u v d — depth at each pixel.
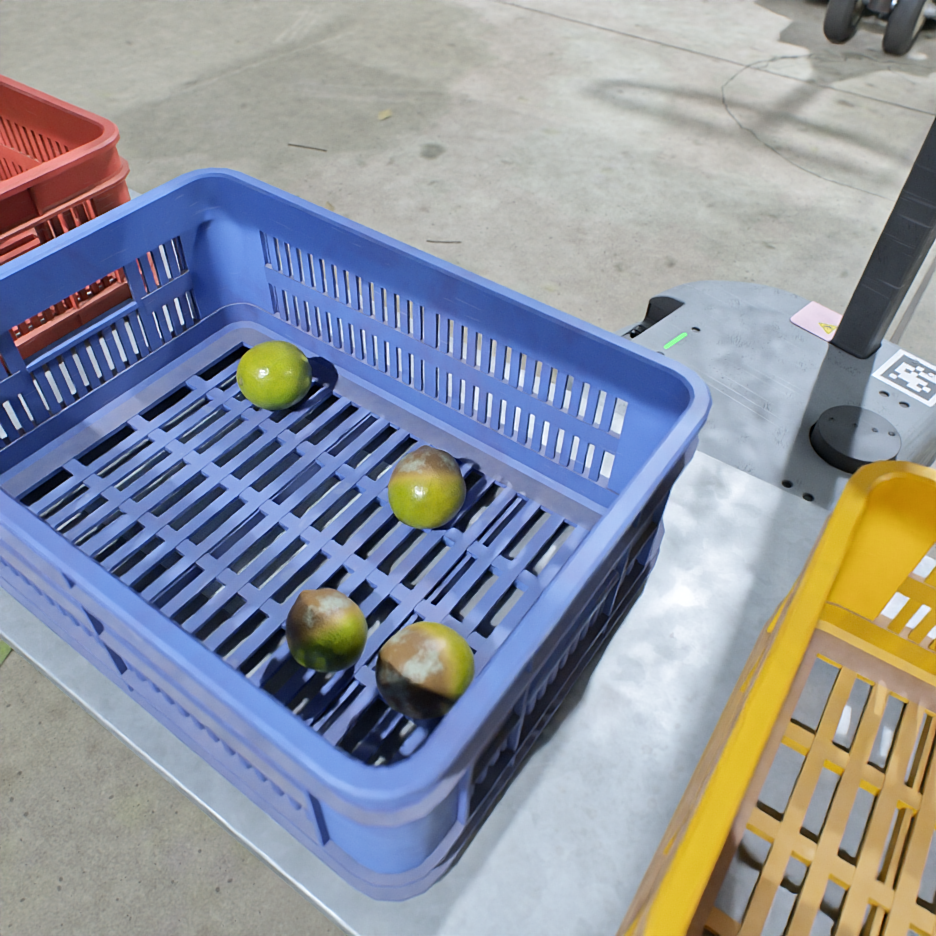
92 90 1.549
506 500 0.571
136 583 0.538
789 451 0.710
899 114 1.538
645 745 0.468
